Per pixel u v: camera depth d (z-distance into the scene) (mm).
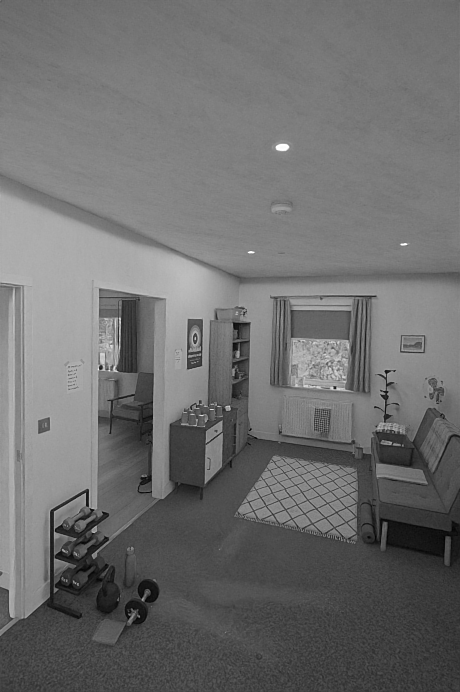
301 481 4036
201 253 3770
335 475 4224
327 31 913
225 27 908
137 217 2550
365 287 4950
